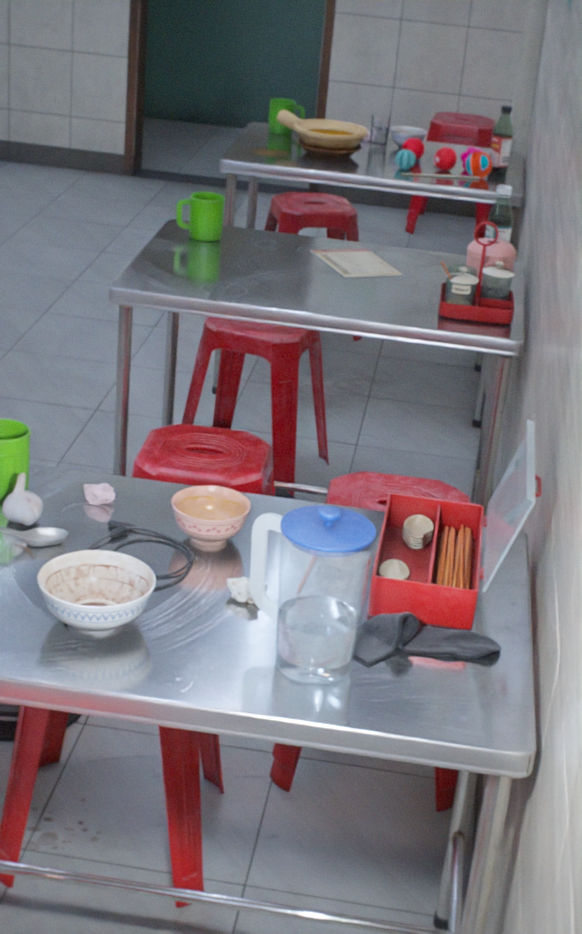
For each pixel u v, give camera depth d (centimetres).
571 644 160.3
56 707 177.5
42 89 698.9
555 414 223.4
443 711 178.4
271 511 223.9
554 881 147.4
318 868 264.2
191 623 191.9
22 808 247.8
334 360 503.2
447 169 442.4
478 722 176.9
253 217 493.0
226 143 794.4
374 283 334.2
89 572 194.5
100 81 693.6
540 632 198.8
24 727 246.4
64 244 598.9
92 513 218.0
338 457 429.7
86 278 561.0
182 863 250.1
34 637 185.5
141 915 249.4
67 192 673.1
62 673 178.7
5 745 289.3
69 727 296.6
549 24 434.6
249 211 492.1
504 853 208.1
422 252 360.8
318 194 527.1
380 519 224.6
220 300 313.5
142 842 266.4
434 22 662.4
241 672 182.3
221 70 820.6
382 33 667.5
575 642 156.9
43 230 614.4
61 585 192.2
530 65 471.8
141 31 687.4
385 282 335.6
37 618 189.8
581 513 168.2
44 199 658.8
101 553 194.5
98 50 687.8
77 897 252.0
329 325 311.2
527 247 383.2
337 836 272.8
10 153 713.9
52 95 699.5
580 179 236.2
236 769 288.7
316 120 455.9
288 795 282.7
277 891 257.8
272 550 212.4
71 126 704.3
